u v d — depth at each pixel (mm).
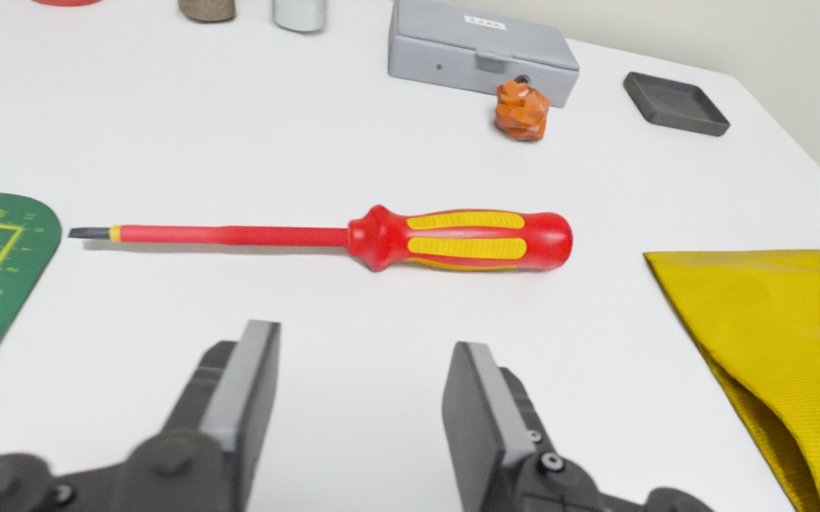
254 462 85
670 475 172
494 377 97
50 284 170
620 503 76
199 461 63
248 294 185
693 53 469
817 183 354
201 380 86
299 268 198
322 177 238
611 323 215
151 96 252
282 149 246
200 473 61
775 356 203
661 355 209
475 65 313
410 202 240
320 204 225
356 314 190
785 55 473
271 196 222
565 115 336
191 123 244
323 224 217
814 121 534
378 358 179
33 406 142
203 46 296
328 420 159
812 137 551
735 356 204
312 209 222
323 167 243
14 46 256
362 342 182
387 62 331
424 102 306
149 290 177
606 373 196
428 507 148
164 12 313
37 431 138
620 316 219
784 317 229
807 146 561
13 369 148
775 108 520
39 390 146
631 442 178
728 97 429
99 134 225
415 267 212
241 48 303
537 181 275
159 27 300
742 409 197
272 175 232
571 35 452
